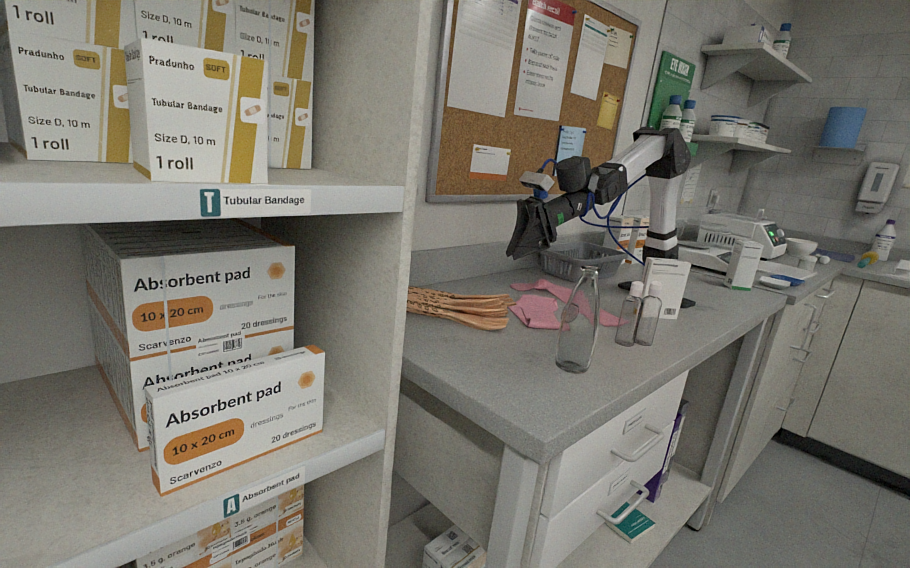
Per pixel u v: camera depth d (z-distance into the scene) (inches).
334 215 27.79
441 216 48.08
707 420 68.78
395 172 23.28
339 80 25.70
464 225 50.74
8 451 22.31
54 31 18.55
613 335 40.18
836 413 85.96
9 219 13.57
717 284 61.18
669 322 44.88
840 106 97.94
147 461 22.62
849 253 98.56
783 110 104.82
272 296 25.55
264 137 18.99
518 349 35.43
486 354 34.06
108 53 19.84
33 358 28.16
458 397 29.00
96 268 25.25
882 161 94.47
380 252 25.00
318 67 27.02
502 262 55.72
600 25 56.29
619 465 34.10
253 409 22.65
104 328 25.90
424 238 47.33
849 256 94.32
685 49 72.87
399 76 22.18
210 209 17.18
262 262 24.64
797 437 93.09
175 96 16.77
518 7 46.64
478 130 47.64
